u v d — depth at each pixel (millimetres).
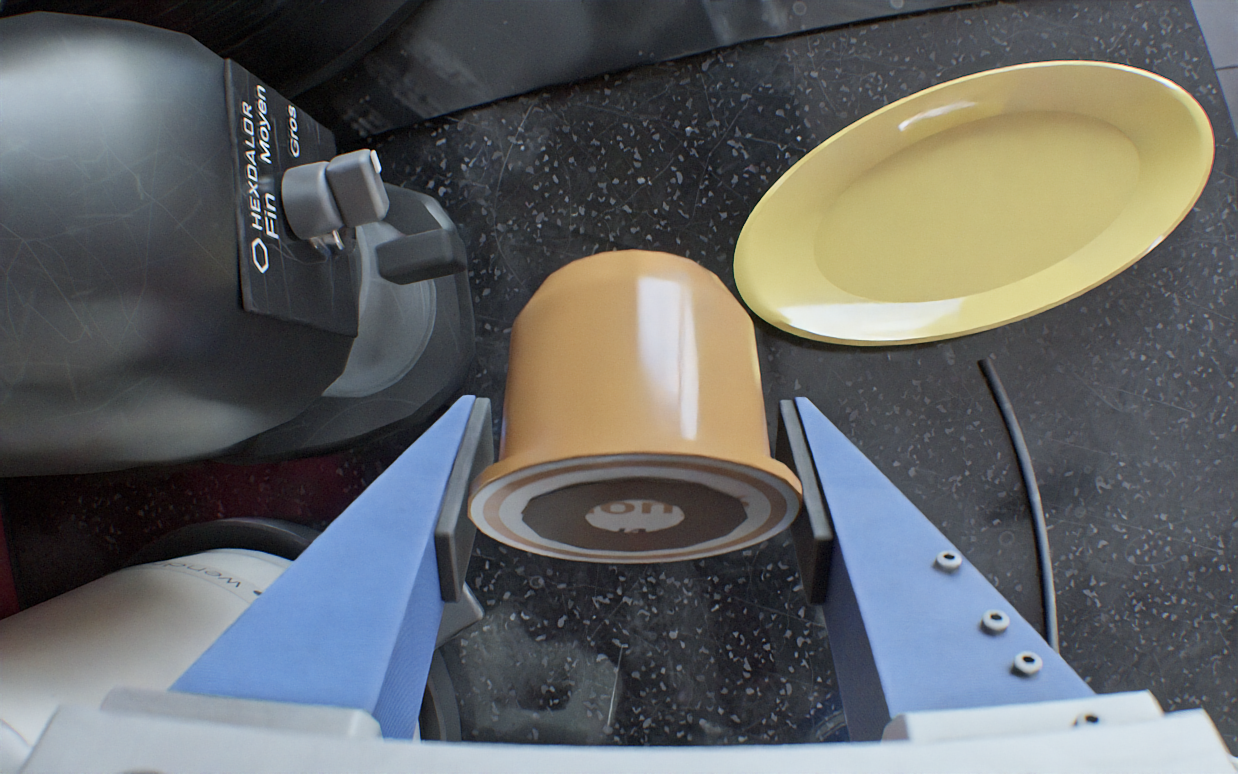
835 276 384
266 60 368
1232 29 1233
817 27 390
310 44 373
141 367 194
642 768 52
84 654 246
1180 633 367
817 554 105
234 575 343
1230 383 368
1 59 173
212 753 52
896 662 84
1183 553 368
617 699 392
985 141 379
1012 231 376
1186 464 370
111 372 189
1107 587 372
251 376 232
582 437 101
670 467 100
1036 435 378
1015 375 380
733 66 397
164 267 192
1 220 168
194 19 316
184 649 278
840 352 388
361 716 75
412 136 411
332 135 274
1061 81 366
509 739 397
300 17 351
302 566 97
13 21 183
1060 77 365
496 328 404
